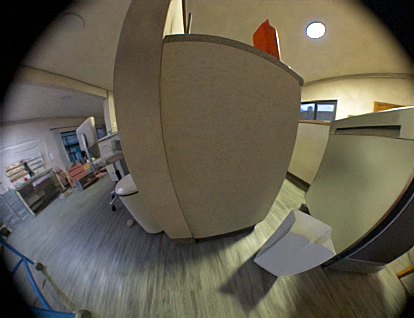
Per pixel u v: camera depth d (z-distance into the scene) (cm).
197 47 6.6
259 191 30.7
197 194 24.9
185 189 23.2
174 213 26.1
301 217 20.9
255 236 44.4
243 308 12.9
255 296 16.7
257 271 26.8
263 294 16.7
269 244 27.9
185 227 31.2
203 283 23.4
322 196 36.0
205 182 23.5
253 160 23.5
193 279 24.6
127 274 17.1
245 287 21.1
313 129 63.3
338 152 24.1
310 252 11.7
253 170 25.2
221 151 20.3
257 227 49.9
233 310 12.6
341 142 20.8
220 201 28.4
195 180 22.5
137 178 17.6
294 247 15.5
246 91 14.0
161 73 8.6
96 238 23.0
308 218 19.0
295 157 100.2
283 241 17.5
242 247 39.3
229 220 35.7
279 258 19.3
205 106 14.5
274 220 53.0
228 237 45.3
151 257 29.8
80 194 51.7
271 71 11.0
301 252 13.9
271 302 12.5
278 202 69.0
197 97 13.2
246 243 41.2
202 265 31.1
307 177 84.5
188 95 12.6
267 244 30.2
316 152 67.2
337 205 21.0
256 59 9.2
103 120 207.1
